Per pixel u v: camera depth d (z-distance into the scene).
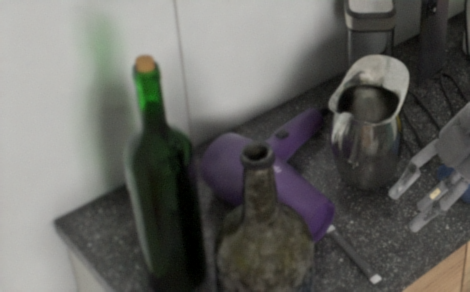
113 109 1.124
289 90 1.357
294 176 1.126
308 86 1.385
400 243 1.155
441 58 1.444
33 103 1.034
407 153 1.291
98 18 1.045
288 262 0.977
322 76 1.399
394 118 1.146
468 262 1.256
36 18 0.986
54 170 1.100
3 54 0.977
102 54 1.073
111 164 1.163
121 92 1.121
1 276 1.115
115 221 1.140
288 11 1.276
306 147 1.281
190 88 1.204
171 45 1.146
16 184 1.068
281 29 1.282
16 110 1.021
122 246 1.109
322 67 1.389
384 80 1.200
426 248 1.153
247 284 0.971
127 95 1.130
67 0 1.004
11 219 1.086
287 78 1.341
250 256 0.963
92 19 1.040
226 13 1.190
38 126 1.053
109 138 1.141
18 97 1.015
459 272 1.249
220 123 1.279
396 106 1.199
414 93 1.395
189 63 1.182
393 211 1.199
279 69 1.318
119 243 1.112
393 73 1.198
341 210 1.191
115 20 1.064
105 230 1.126
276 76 1.320
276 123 1.316
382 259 1.132
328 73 1.407
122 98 1.126
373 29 1.289
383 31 1.295
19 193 1.077
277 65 1.311
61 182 1.116
